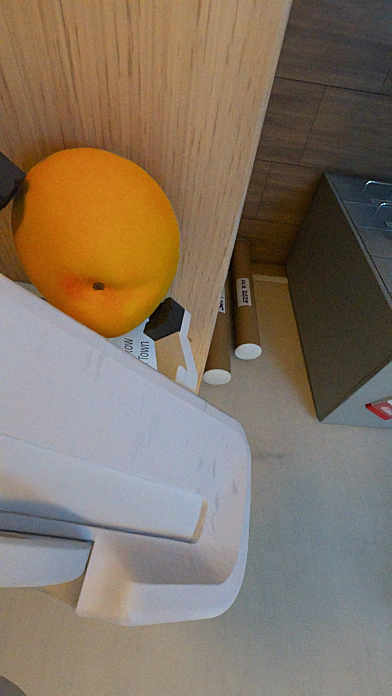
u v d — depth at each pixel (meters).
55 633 0.524
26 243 0.112
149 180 0.116
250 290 0.971
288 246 1.157
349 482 0.741
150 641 0.532
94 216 0.102
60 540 0.067
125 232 0.107
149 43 0.102
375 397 0.680
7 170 0.097
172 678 0.508
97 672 0.502
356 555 0.649
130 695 0.491
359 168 0.924
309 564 0.629
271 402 0.850
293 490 0.714
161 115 0.118
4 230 0.162
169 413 0.110
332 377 0.767
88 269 0.108
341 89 0.773
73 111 0.118
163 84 0.110
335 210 0.834
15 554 0.054
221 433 0.130
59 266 0.109
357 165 0.917
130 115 0.118
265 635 0.554
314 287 0.922
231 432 0.136
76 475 0.082
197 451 0.116
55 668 0.499
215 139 0.124
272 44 0.101
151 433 0.102
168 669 0.514
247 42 0.101
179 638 0.538
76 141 0.126
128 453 0.093
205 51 0.103
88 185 0.102
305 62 0.734
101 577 0.075
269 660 0.535
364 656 0.553
